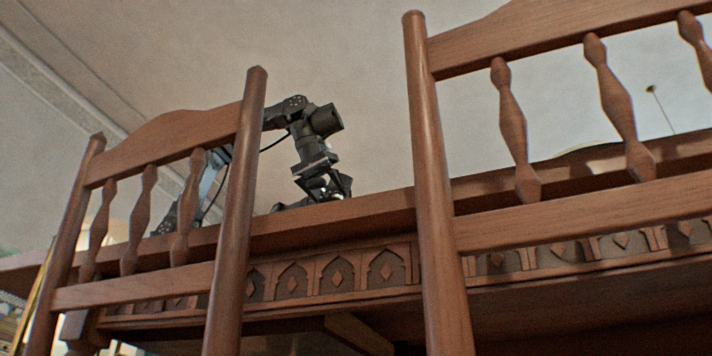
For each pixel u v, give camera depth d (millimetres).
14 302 2564
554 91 3340
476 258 535
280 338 720
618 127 370
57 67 3132
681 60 3000
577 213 347
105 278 768
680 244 449
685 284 781
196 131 608
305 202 1346
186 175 4389
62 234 643
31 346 553
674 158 448
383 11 2777
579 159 493
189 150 603
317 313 592
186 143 606
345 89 3371
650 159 340
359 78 3272
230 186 513
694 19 376
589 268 471
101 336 733
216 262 468
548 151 3987
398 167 4247
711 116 3491
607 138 3803
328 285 594
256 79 598
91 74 3206
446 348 329
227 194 510
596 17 424
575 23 430
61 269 621
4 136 2701
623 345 1002
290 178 4445
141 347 842
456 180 542
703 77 361
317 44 3010
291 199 4802
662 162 453
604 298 840
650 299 853
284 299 608
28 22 2760
